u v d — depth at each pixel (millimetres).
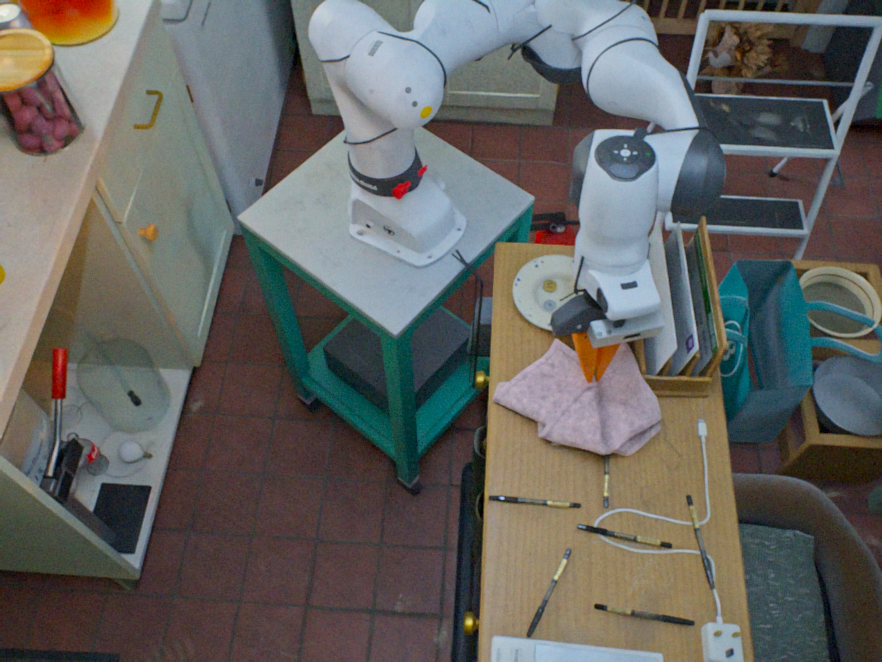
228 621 1891
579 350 1103
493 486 1133
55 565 1764
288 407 2173
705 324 1166
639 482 1135
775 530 1879
